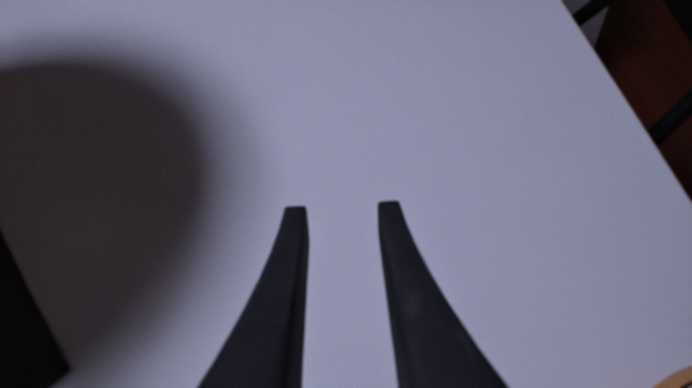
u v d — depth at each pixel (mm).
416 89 345
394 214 91
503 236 279
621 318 250
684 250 268
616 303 254
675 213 280
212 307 267
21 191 319
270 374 56
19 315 268
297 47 376
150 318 266
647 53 1363
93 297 275
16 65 387
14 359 254
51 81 374
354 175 309
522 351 244
